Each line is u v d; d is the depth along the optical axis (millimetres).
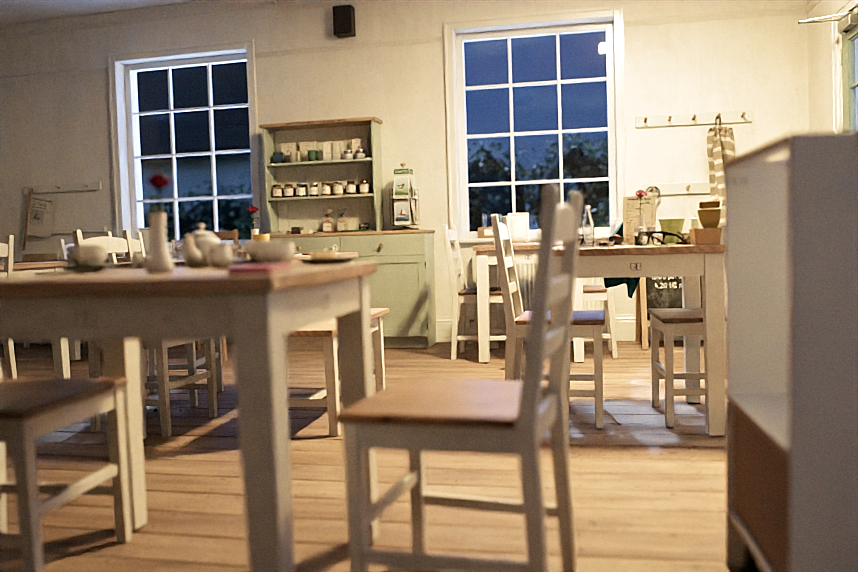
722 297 2944
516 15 5736
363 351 1981
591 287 5072
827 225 1263
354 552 1598
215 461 2885
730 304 1779
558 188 1436
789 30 5386
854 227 1256
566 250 1766
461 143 6025
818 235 1267
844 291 1266
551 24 5783
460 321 5432
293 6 6107
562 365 1786
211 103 6453
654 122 5599
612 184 5817
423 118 5961
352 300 1911
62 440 3256
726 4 5459
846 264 1262
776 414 1576
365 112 6050
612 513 2207
